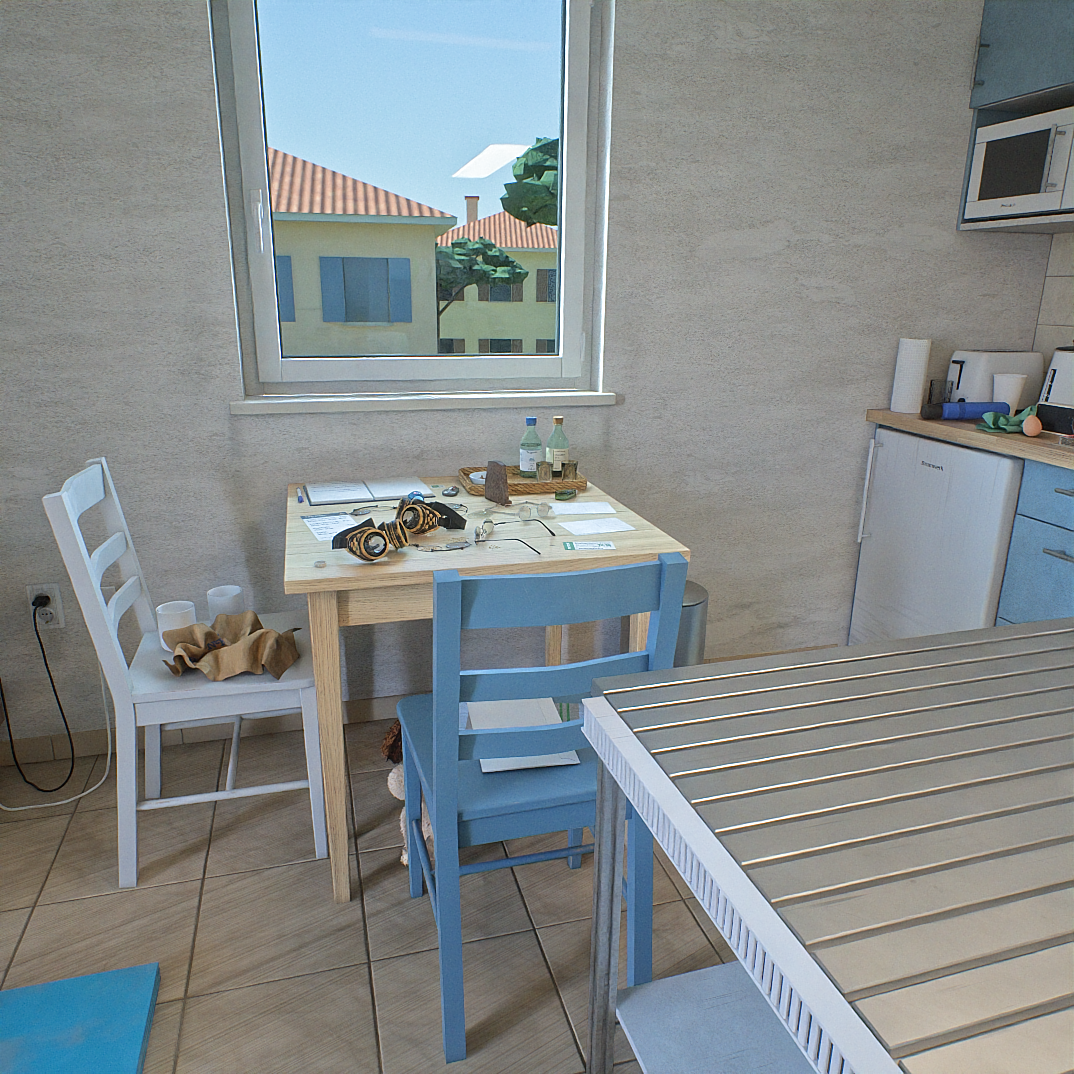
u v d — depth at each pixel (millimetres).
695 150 2285
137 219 1971
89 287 1983
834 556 2798
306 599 2343
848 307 2549
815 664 1158
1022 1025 588
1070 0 2128
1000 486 2190
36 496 2080
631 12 2140
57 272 1957
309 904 1753
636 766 907
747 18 2224
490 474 2045
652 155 2257
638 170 2258
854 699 1065
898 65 2375
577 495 2128
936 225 2552
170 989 1537
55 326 1987
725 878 736
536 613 1178
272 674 1735
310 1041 1435
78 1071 1332
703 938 1674
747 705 1038
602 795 1129
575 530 1816
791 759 930
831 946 669
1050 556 2088
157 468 2138
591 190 2337
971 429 2290
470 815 1326
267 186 2097
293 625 2026
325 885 1809
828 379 2601
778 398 2572
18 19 1804
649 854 1430
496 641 2543
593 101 2271
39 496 2081
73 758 2153
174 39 1891
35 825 1997
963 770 902
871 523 2705
